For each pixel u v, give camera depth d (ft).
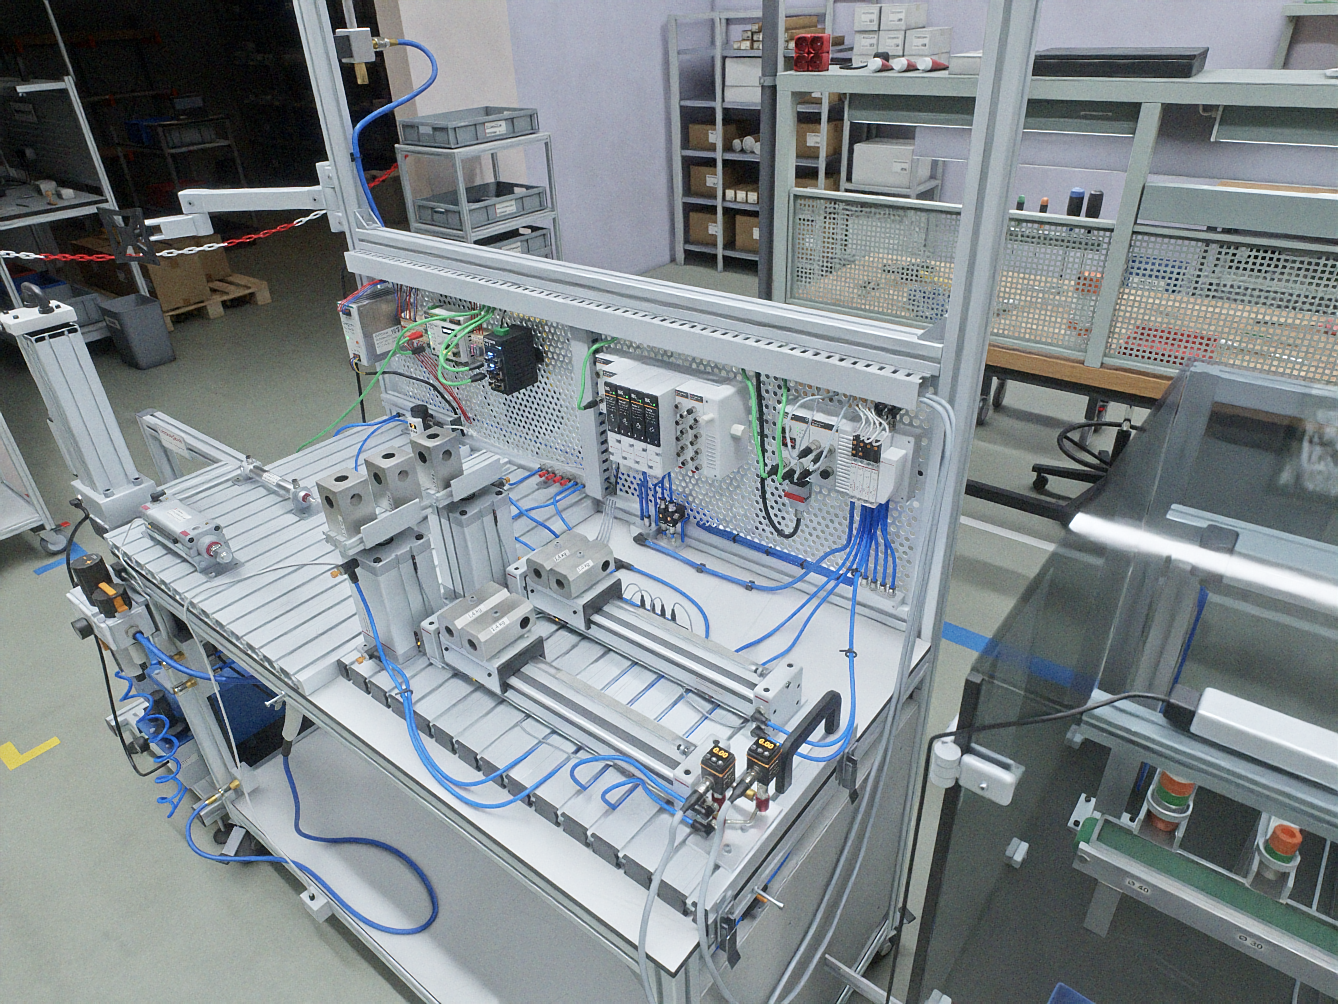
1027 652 8.664
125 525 5.702
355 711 4.135
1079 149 7.585
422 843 6.203
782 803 3.441
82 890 6.733
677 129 19.729
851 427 3.998
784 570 4.826
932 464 3.943
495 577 4.548
